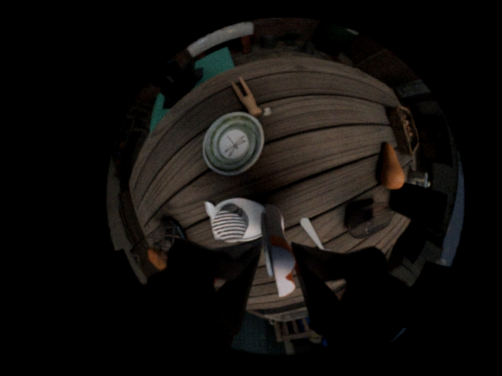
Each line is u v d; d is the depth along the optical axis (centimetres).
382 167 17.5
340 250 23.0
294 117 14.6
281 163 16.2
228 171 13.4
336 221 20.4
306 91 13.3
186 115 10.7
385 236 26.7
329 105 14.5
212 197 15.8
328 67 11.1
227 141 13.4
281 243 6.1
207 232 17.1
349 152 17.2
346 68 10.9
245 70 10.0
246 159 14.3
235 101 12.3
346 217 20.6
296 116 14.5
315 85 12.9
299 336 34.7
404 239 138.3
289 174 16.8
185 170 13.7
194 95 9.5
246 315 108.2
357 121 15.8
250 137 13.7
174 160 12.6
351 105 14.7
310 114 14.7
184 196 14.8
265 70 10.8
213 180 15.2
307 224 19.1
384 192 21.2
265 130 14.6
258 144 13.5
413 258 87.8
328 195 18.6
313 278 5.5
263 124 14.3
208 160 12.4
